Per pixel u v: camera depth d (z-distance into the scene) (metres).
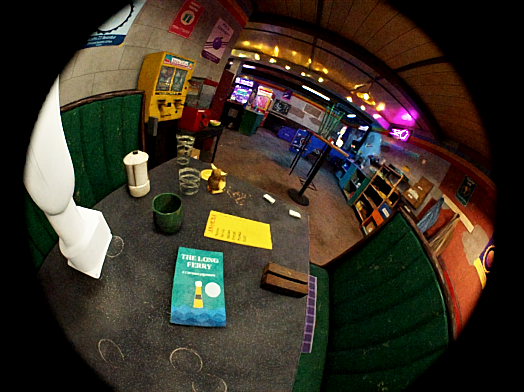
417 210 1.472
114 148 0.487
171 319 0.176
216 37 0.847
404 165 2.019
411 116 1.449
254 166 2.693
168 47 0.545
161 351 0.124
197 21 0.479
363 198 3.074
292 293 0.315
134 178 0.319
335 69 1.975
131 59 0.357
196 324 0.191
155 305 0.193
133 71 0.461
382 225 0.577
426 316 0.127
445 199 0.879
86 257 0.129
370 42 0.593
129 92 0.393
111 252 0.210
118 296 0.156
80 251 0.114
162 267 0.262
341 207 2.920
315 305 0.605
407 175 1.891
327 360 0.363
